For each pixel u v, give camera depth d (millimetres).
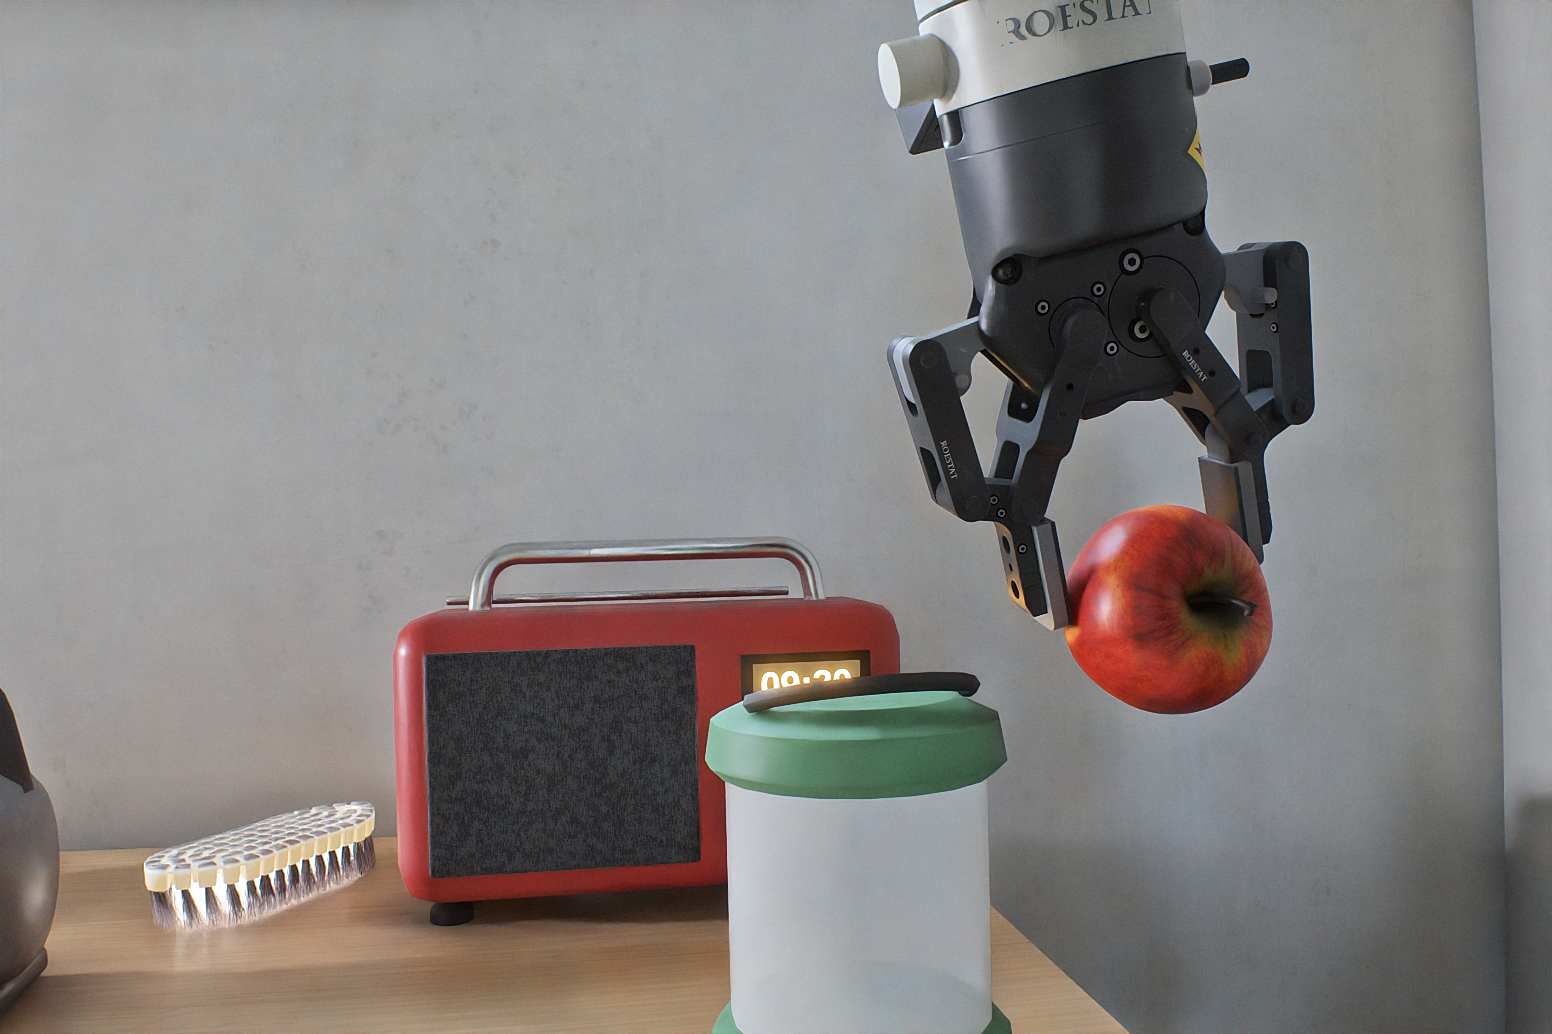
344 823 636
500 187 778
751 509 800
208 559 746
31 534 729
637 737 559
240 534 749
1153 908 839
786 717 312
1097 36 304
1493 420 888
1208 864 846
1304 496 862
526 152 781
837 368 810
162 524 742
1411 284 879
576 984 480
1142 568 351
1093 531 837
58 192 735
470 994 470
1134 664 353
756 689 570
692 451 794
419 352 768
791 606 589
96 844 732
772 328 804
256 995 470
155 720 739
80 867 669
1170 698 355
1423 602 876
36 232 733
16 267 730
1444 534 880
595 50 789
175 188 746
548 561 594
